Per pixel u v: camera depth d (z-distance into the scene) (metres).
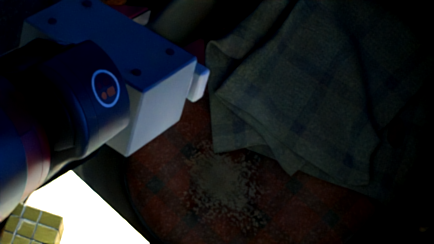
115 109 0.629
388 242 1.736
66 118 0.606
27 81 0.614
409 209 1.816
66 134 0.611
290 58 1.851
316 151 1.805
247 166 1.808
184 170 1.792
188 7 1.870
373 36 1.881
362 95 1.806
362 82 1.818
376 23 1.884
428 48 1.862
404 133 1.835
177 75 0.693
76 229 1.196
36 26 0.695
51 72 0.603
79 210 1.203
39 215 1.141
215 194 1.781
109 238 1.194
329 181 1.799
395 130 1.837
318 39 1.862
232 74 1.822
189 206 1.774
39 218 1.140
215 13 1.958
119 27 0.714
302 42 1.862
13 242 1.130
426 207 1.724
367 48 1.873
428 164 1.886
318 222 1.778
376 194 1.794
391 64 1.866
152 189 1.784
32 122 0.610
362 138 1.769
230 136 1.810
